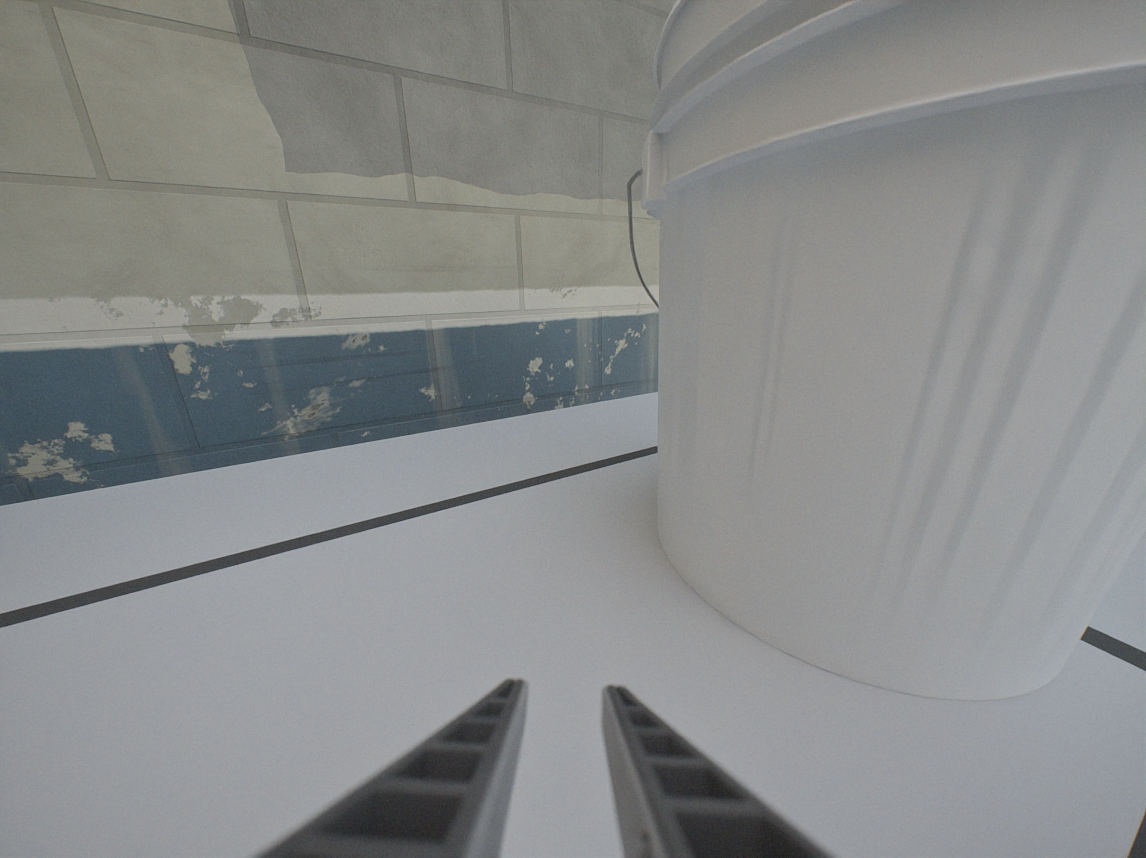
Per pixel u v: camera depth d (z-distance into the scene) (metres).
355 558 0.322
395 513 0.386
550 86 0.752
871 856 0.148
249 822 0.162
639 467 0.473
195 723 0.200
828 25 0.143
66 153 0.506
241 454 0.678
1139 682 0.208
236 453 0.674
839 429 0.179
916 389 0.160
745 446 0.214
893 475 0.174
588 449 0.529
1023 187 0.130
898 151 0.142
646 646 0.237
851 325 0.166
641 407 0.709
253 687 0.218
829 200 0.159
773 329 0.187
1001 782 0.168
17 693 0.217
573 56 0.757
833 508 0.191
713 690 0.210
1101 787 0.166
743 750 0.182
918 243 0.146
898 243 0.149
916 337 0.155
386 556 0.323
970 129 0.131
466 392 0.834
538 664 0.227
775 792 0.167
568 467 0.477
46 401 0.555
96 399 0.578
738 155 0.173
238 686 0.218
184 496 0.430
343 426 0.741
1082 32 0.116
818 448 0.187
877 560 0.188
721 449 0.229
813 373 0.180
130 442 0.608
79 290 0.542
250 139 0.581
